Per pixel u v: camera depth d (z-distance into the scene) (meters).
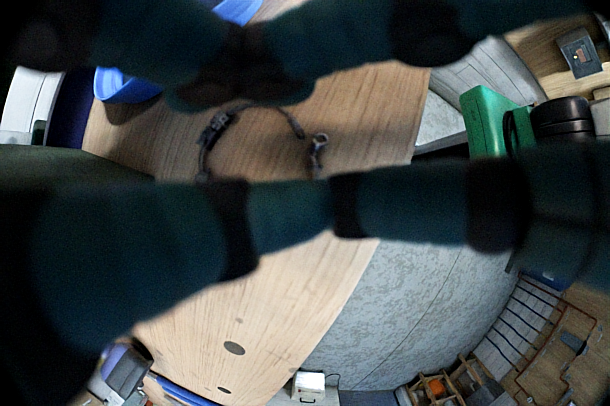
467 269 1.047
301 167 0.085
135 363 0.073
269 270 0.092
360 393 1.272
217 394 0.120
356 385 1.234
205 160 0.085
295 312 0.095
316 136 0.081
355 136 0.083
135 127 0.081
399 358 1.172
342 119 0.082
